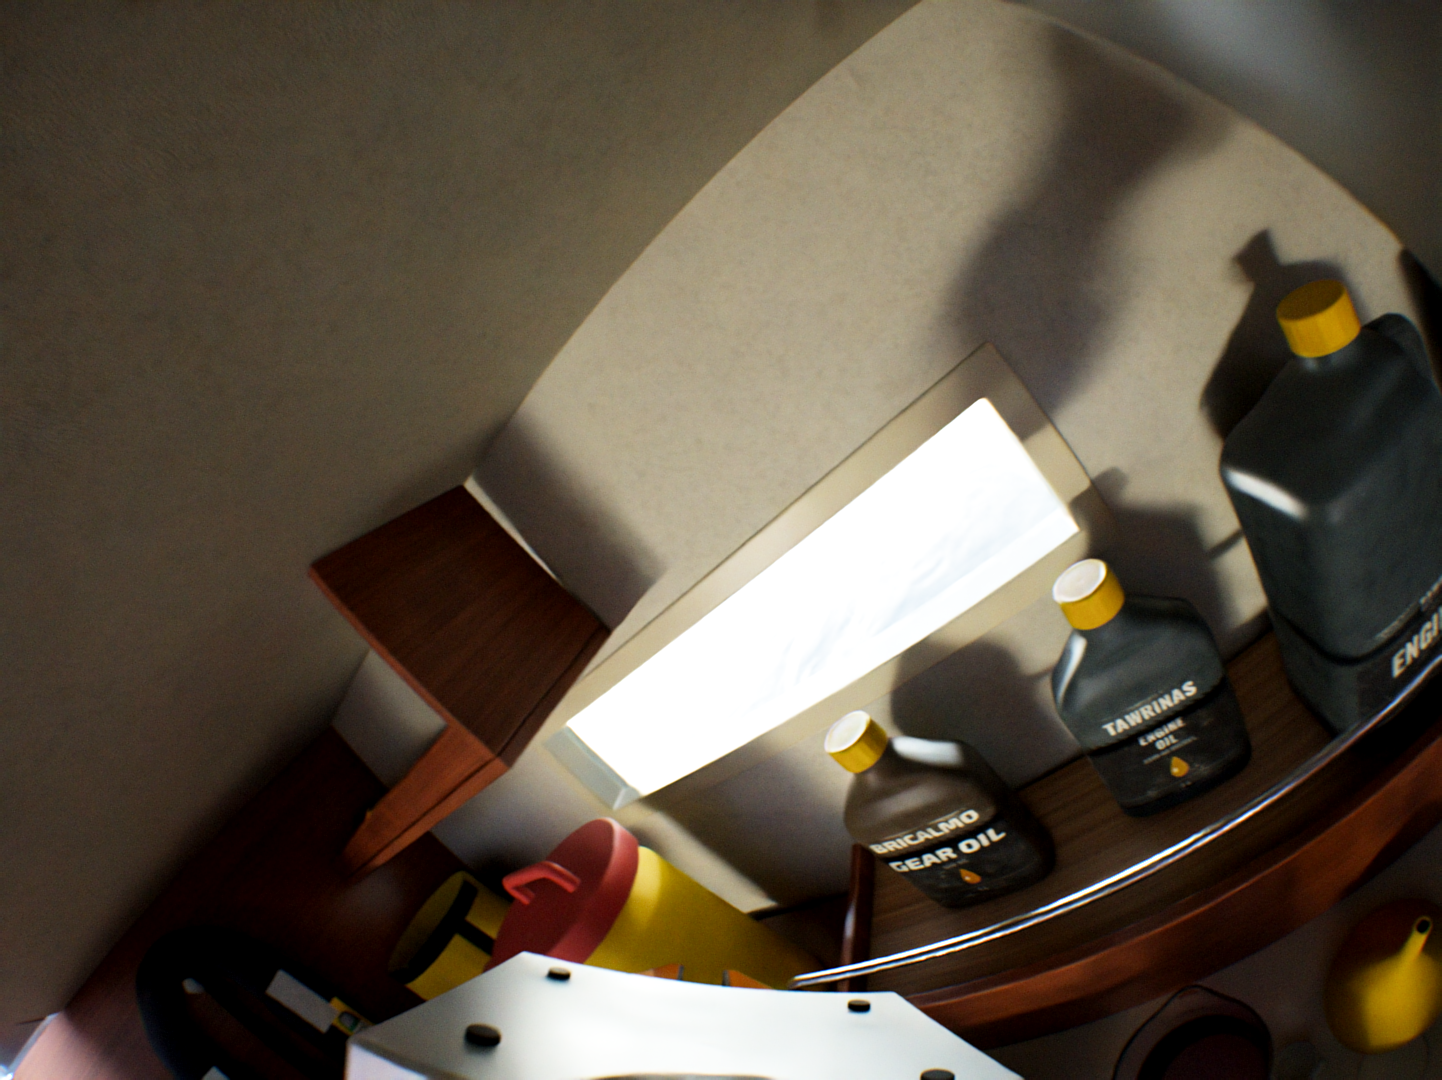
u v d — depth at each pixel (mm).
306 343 164
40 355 56
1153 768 284
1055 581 362
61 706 123
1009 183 272
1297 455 167
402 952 603
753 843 576
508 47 115
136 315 82
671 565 459
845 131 288
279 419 183
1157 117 212
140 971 284
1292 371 177
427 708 670
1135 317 279
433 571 389
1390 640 146
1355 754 185
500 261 235
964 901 374
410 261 179
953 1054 68
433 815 412
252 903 514
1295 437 170
